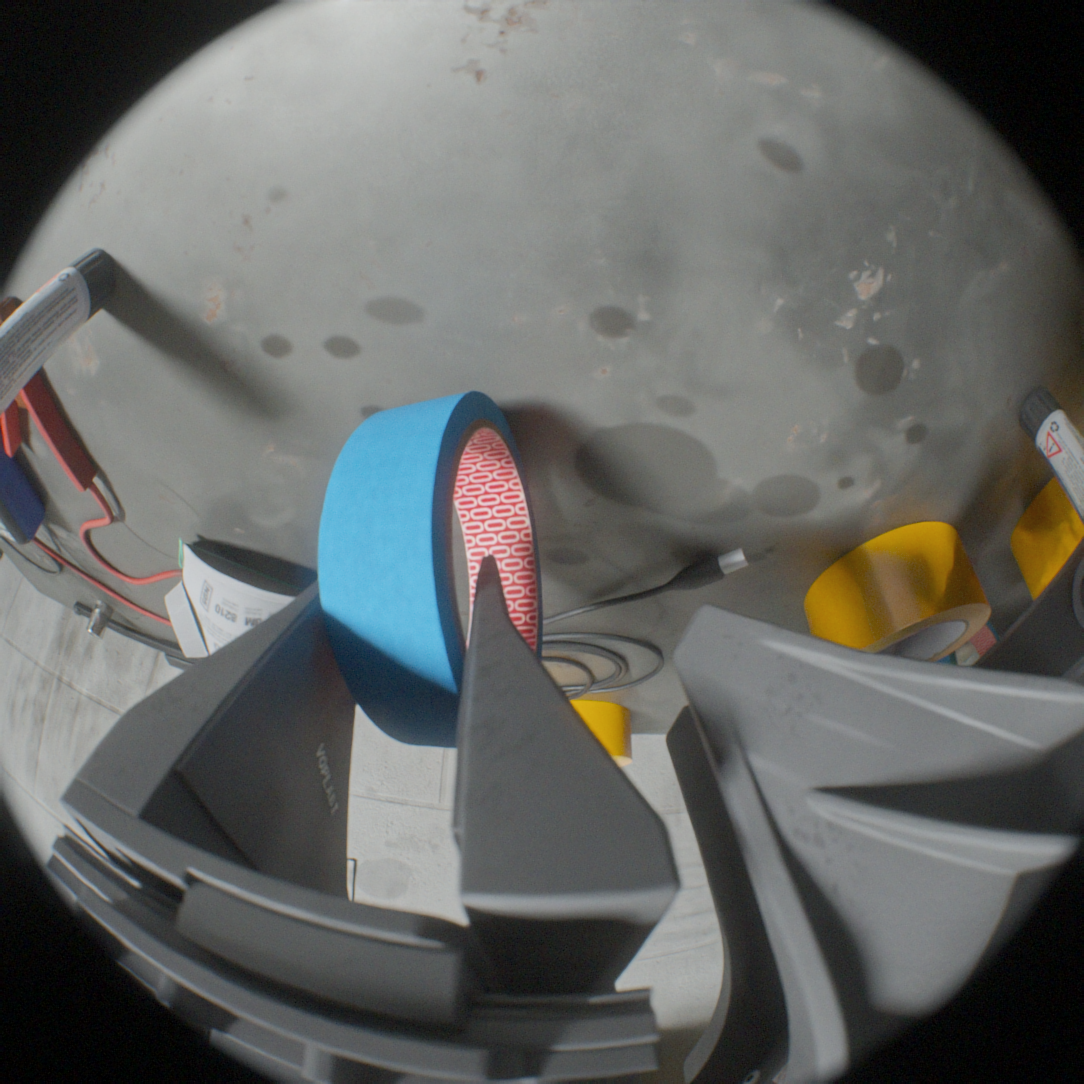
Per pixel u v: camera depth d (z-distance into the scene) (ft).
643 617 0.814
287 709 0.209
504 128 0.220
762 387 0.407
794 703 0.183
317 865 0.205
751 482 0.520
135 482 0.510
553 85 0.190
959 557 0.515
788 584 0.719
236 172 0.206
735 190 0.250
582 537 0.619
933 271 0.256
